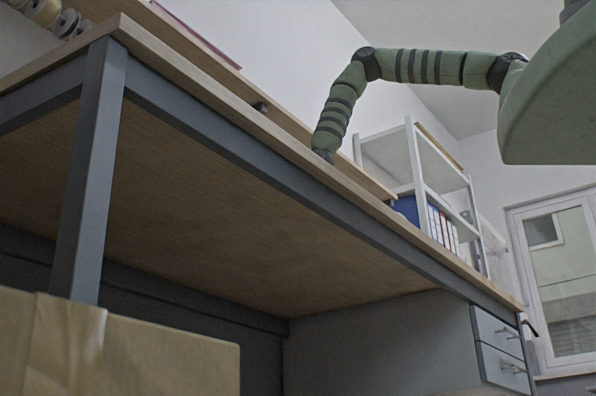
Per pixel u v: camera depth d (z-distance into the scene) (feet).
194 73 3.232
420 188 9.948
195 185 4.235
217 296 6.427
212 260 5.509
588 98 4.210
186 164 3.975
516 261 15.409
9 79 3.204
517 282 14.988
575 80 4.017
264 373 6.914
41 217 4.555
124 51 2.915
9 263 4.695
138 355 1.257
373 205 4.690
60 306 1.144
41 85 3.048
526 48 14.024
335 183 4.319
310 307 6.970
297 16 10.773
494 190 16.288
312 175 4.197
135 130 3.594
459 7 12.739
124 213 4.566
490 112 16.288
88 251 2.371
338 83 5.679
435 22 13.104
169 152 3.832
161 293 5.759
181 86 3.249
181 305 5.961
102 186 2.536
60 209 4.454
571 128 4.548
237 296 6.472
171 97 3.155
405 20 13.002
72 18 4.947
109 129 2.672
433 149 11.289
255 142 3.711
